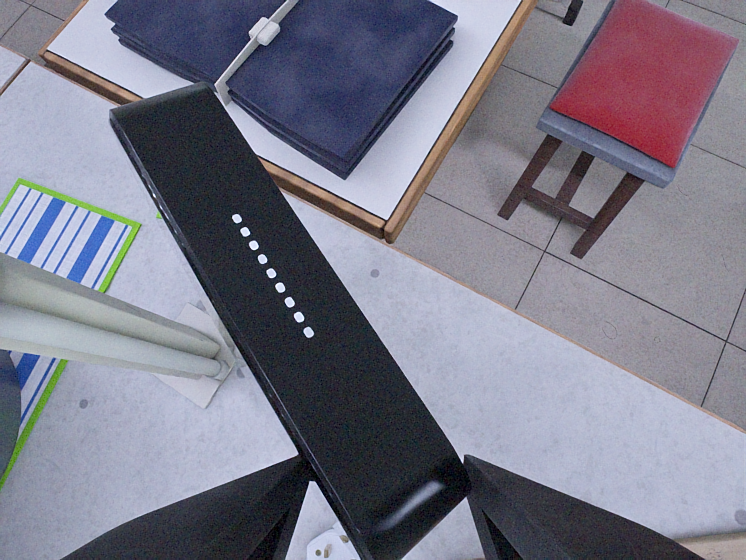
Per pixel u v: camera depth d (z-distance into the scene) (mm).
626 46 850
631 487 412
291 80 510
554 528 81
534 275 1236
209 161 134
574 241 1255
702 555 378
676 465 414
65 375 479
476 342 458
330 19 534
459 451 431
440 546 410
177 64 547
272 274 123
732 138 1307
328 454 108
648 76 830
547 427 431
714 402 1114
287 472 115
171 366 359
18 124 575
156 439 454
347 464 108
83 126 566
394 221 501
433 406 444
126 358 301
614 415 430
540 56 1430
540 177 1315
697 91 814
